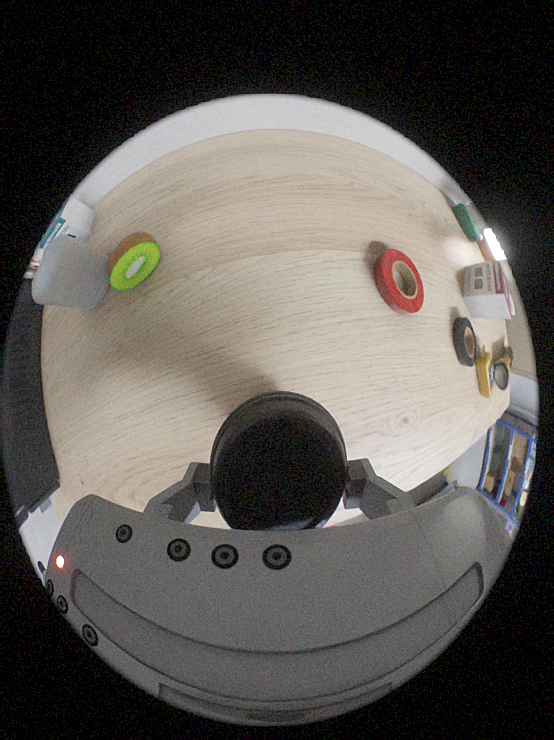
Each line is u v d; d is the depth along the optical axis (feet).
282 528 0.297
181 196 0.465
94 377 0.565
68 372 0.547
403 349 0.606
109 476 0.634
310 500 0.293
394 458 0.674
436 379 0.631
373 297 0.572
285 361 0.598
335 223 0.520
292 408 0.269
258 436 0.270
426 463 0.694
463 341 0.545
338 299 0.572
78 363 0.547
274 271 0.550
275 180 0.476
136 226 0.470
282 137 0.401
